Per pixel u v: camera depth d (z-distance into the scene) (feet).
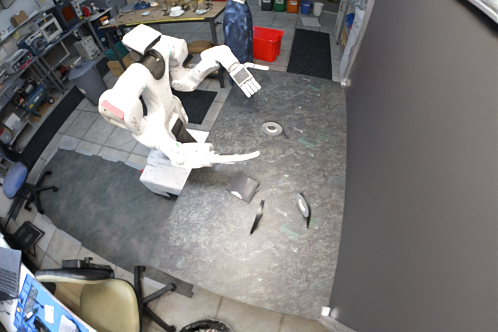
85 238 4.948
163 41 2.550
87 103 8.319
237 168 3.089
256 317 3.777
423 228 0.973
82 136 7.155
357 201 2.203
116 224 5.150
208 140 3.417
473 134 0.679
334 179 2.852
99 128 7.271
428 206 0.982
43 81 9.004
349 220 2.286
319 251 2.350
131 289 2.875
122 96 2.138
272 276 2.252
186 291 4.175
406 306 0.840
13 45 6.366
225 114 3.706
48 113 8.474
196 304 4.008
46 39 7.237
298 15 11.547
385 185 1.635
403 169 1.387
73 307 3.362
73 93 9.032
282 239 2.482
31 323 1.546
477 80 0.632
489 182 0.532
